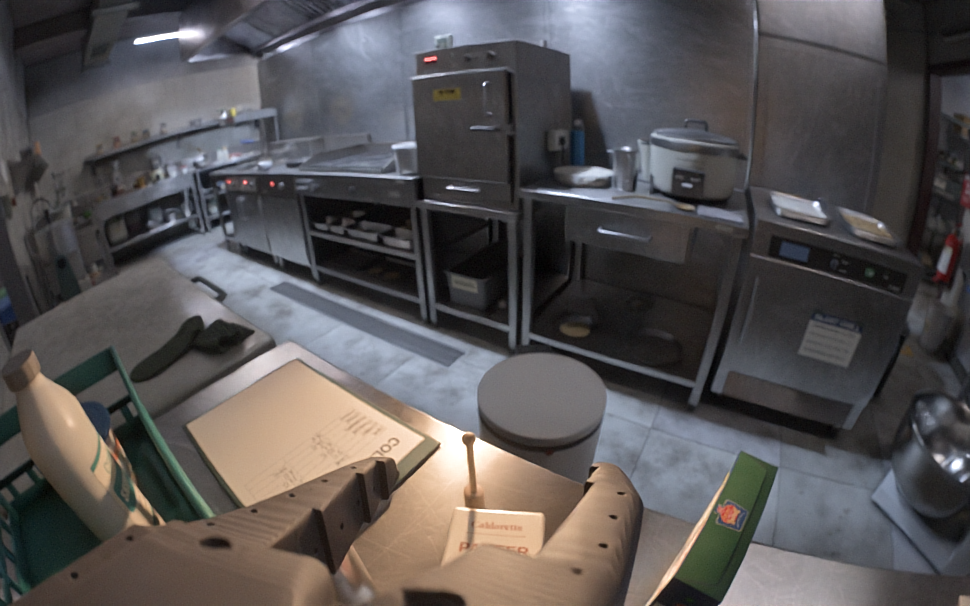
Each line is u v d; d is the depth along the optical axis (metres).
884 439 1.143
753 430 1.413
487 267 2.488
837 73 1.184
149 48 3.448
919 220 2.162
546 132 1.783
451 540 0.318
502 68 1.484
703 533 0.203
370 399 0.532
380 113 2.845
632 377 1.825
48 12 1.398
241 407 0.502
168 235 4.545
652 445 1.437
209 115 4.574
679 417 1.554
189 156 4.514
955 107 1.810
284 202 2.724
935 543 0.534
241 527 0.055
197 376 0.555
